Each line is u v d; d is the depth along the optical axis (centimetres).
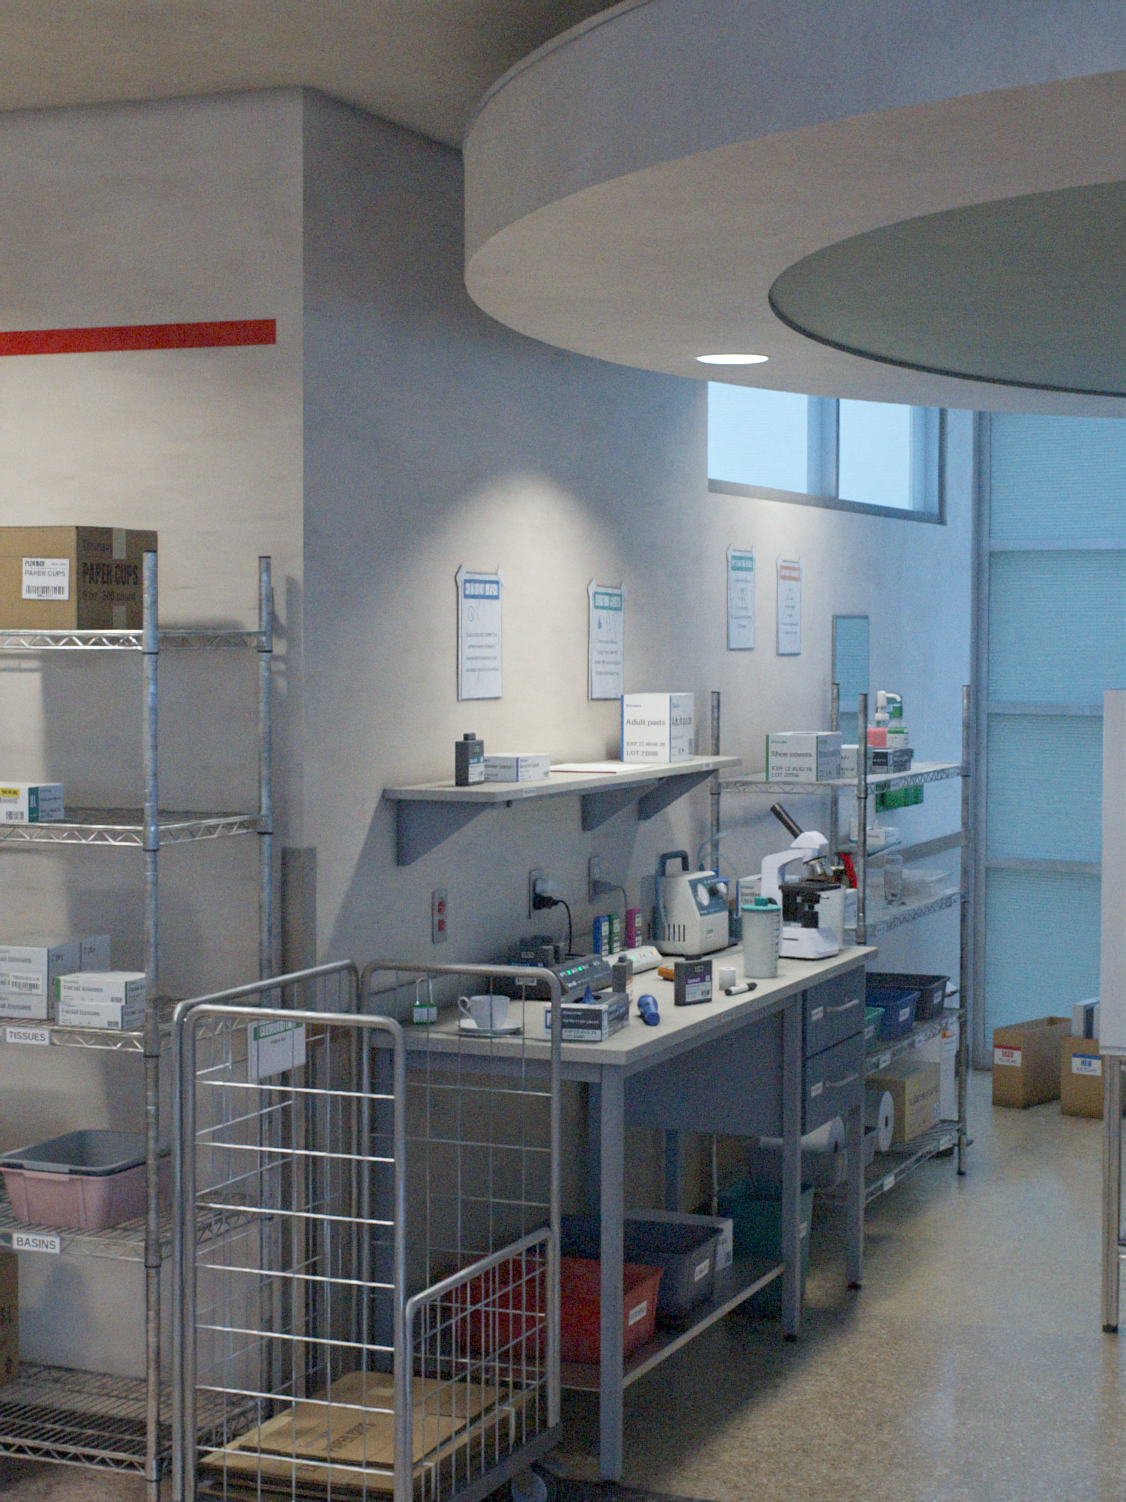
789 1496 528.2
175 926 536.2
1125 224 410.7
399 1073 452.2
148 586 479.3
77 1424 549.8
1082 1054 936.5
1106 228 414.9
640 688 695.4
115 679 539.3
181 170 528.3
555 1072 516.6
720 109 337.9
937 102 308.7
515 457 616.6
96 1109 545.5
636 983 621.8
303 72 503.4
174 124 528.4
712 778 740.5
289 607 523.0
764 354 597.1
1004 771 1026.3
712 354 596.9
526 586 624.2
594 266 451.1
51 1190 498.7
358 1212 535.7
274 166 520.1
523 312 518.0
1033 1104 957.4
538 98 388.6
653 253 435.1
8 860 551.3
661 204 384.3
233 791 529.7
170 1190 518.2
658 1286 571.0
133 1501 524.0
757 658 785.1
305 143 518.6
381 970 557.3
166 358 531.4
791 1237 641.0
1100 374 655.8
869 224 402.9
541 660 633.5
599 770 615.3
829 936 672.2
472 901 599.4
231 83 513.9
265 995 522.6
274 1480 471.5
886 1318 664.1
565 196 378.1
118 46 481.2
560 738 645.5
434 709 578.7
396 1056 452.3
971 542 1025.3
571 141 375.7
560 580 643.4
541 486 631.2
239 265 524.1
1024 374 656.4
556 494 639.9
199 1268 537.5
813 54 322.6
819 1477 540.0
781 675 806.9
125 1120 542.8
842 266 459.7
